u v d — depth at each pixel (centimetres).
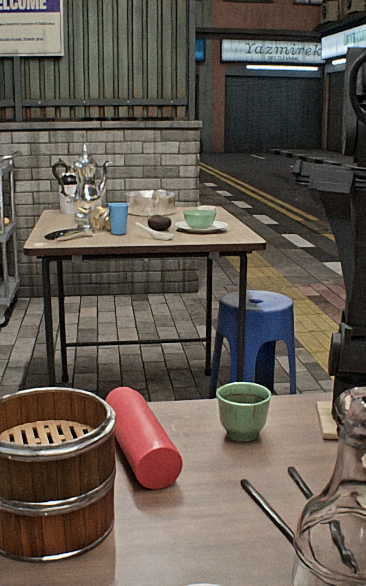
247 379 236.5
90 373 291.0
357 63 58.0
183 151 396.7
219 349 259.1
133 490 68.4
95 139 388.5
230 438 79.7
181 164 398.9
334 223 43.6
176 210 265.9
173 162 397.9
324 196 42.8
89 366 298.8
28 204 394.2
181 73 394.5
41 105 388.1
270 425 83.0
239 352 216.5
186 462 74.1
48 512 55.5
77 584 54.0
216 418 85.0
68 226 228.7
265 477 70.9
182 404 89.2
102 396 267.2
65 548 56.9
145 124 387.6
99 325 356.9
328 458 74.7
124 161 394.4
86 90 392.5
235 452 76.3
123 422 74.3
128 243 198.7
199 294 417.4
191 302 399.9
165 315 374.4
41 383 279.3
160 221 217.0
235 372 238.0
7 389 273.0
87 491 56.9
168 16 384.4
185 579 54.7
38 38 373.3
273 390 273.7
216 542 59.8
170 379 285.2
